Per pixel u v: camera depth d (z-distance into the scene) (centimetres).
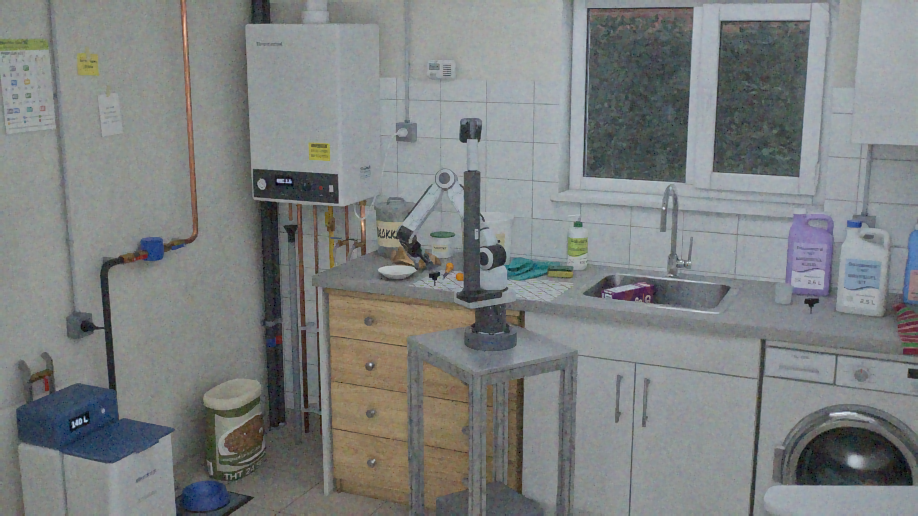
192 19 405.0
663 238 393.0
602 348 347.7
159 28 388.1
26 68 331.7
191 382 425.1
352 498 406.9
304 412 471.1
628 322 337.8
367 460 400.3
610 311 339.6
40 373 343.8
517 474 376.0
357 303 387.8
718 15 378.1
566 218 393.2
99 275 371.0
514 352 324.9
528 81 403.0
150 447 333.5
